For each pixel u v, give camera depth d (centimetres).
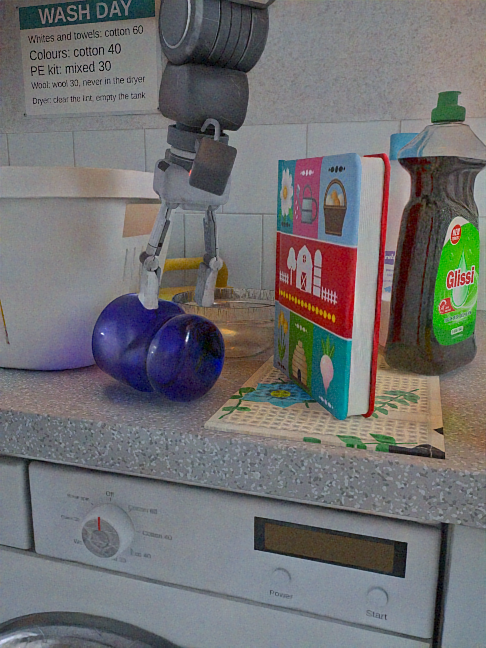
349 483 40.0
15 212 52.1
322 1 91.1
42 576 57.3
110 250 57.1
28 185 48.9
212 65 39.5
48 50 106.5
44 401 49.8
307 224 47.9
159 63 100.7
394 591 45.7
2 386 53.8
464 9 85.5
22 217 52.1
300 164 48.9
